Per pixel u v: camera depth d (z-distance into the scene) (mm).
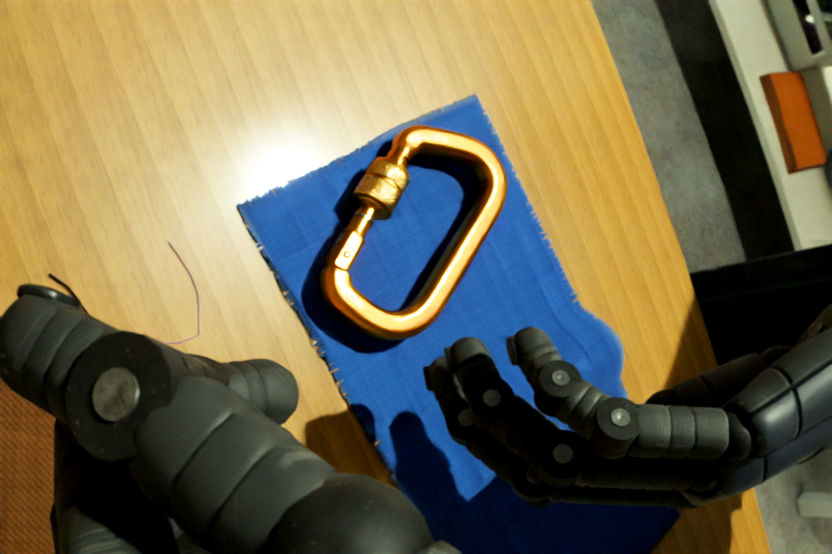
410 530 89
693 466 238
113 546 94
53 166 242
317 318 293
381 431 303
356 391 299
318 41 306
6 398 226
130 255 256
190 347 265
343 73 311
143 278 258
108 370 95
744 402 226
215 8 281
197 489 89
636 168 405
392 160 301
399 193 302
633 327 391
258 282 282
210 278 272
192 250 269
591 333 361
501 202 331
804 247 1619
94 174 251
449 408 266
